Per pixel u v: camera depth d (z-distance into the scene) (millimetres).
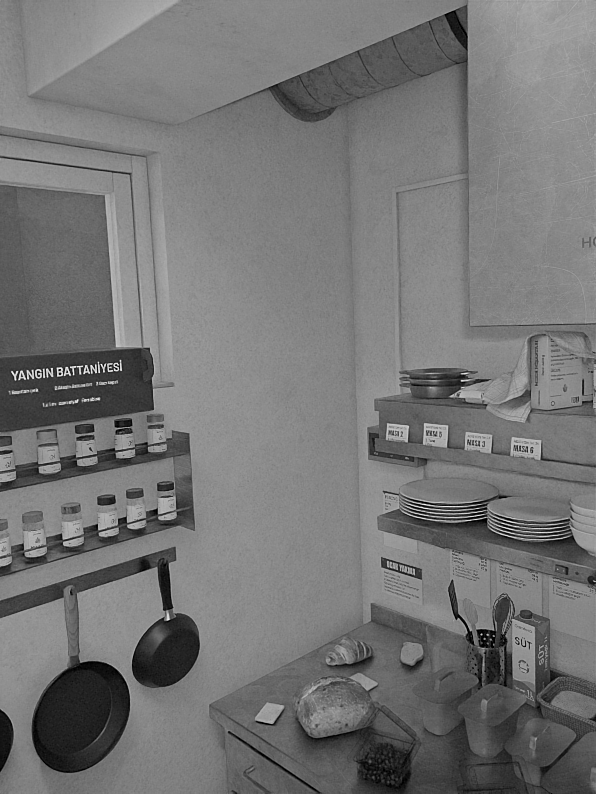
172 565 1840
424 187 2020
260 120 1959
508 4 793
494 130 822
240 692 1940
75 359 1436
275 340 2047
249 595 2035
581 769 1473
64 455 1611
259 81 1458
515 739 1579
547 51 766
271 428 2057
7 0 1469
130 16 1183
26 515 1509
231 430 1952
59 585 1617
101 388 1480
